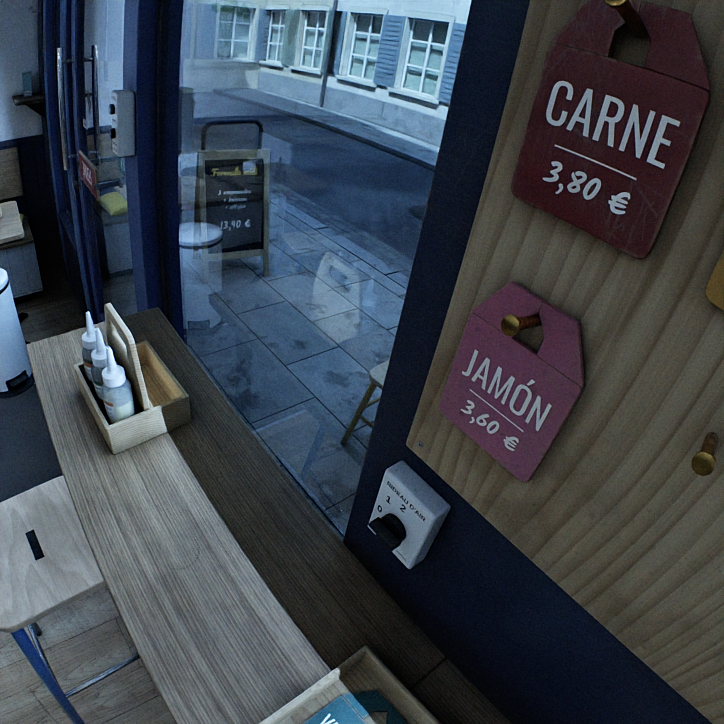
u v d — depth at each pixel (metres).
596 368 0.312
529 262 0.331
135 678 1.257
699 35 0.187
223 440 0.829
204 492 0.733
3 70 2.190
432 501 0.506
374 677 0.532
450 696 0.525
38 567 0.821
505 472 0.408
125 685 1.230
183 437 0.818
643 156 0.233
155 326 1.067
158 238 1.197
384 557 0.653
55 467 1.843
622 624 0.339
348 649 0.566
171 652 0.521
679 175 0.220
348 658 0.519
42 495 0.959
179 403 0.804
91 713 1.126
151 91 0.959
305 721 0.471
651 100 0.217
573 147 0.266
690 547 0.278
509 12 0.286
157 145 1.035
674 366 0.265
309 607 0.608
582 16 0.227
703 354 0.247
